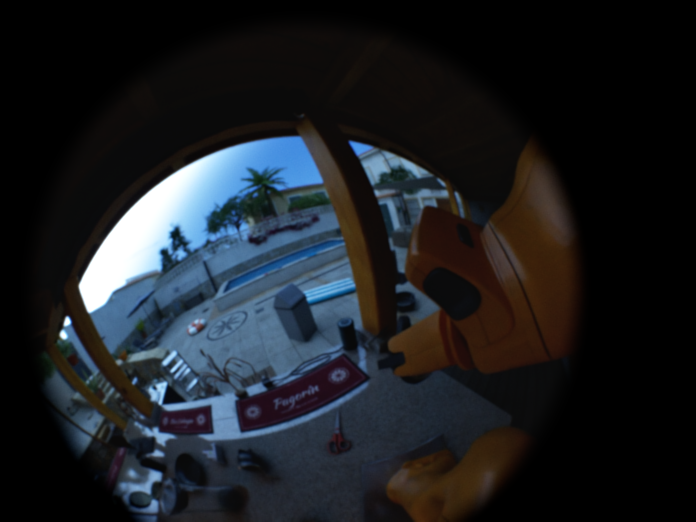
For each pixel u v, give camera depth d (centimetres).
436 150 50.1
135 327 436.8
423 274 5.0
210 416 46.2
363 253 53.9
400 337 12.2
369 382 51.9
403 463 10.9
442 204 393.5
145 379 156.9
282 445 32.9
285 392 59.8
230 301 509.7
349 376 58.5
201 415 45.6
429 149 57.7
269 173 1008.6
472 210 230.7
